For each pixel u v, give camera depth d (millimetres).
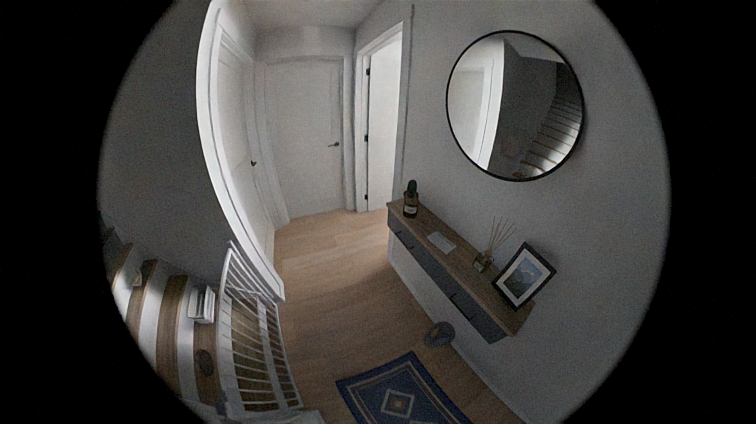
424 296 1152
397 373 693
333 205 2331
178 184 381
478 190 614
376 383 621
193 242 521
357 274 1472
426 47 609
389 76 1565
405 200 849
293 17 735
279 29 849
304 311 1067
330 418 322
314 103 1573
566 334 193
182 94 231
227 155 818
